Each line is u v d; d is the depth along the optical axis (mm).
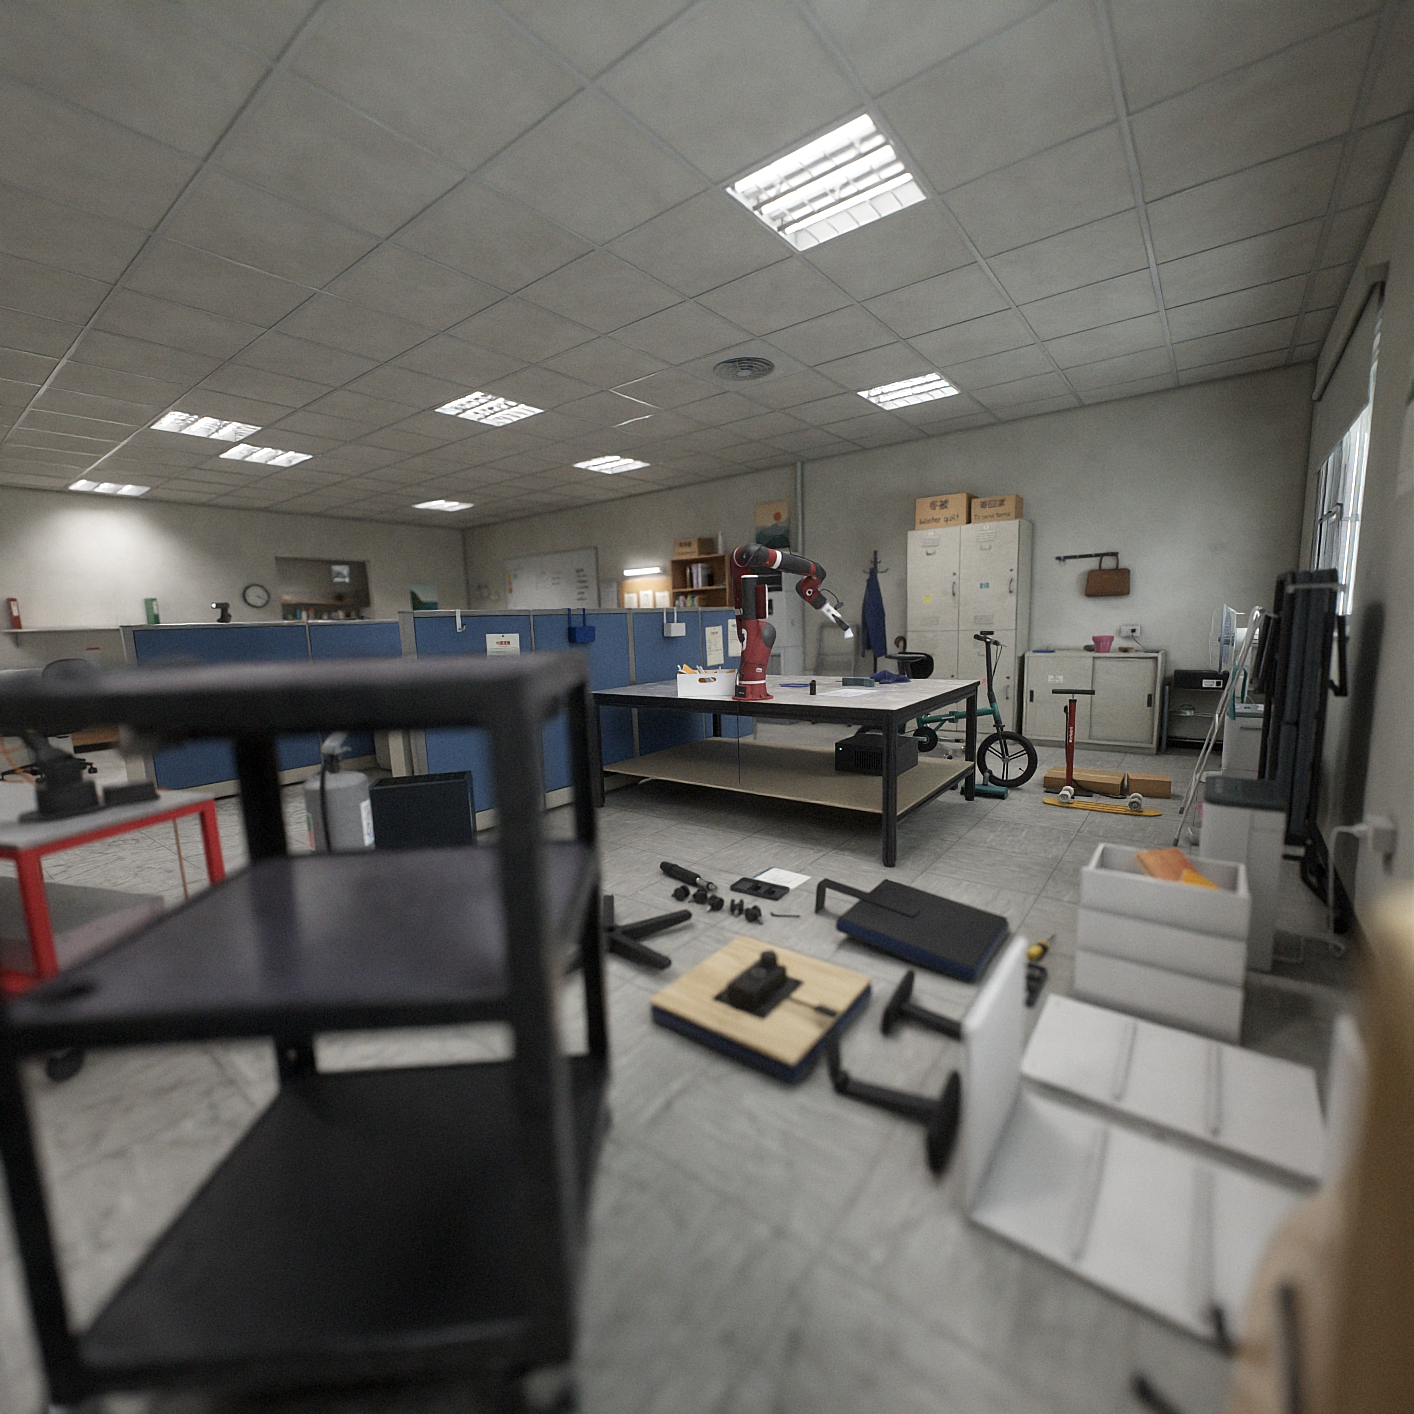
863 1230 1194
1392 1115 434
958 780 3595
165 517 7442
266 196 2345
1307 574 2123
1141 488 4984
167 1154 1428
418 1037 1807
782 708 3098
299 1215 1043
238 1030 774
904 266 2977
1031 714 5304
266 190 2308
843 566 6537
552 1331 853
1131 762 4653
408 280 2943
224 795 4532
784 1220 1219
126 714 718
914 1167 1325
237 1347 846
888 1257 1142
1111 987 1800
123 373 3844
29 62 1772
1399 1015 425
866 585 6065
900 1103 1453
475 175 2270
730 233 2674
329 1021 779
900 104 2026
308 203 2392
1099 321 3628
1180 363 4310
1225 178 2431
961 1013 1826
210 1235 1014
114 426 4801
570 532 8862
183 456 5660
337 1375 848
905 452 6018
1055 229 2728
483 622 3500
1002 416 5350
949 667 5596
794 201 2587
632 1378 973
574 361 3918
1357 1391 465
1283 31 1816
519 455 6010
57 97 1889
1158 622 5033
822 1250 1159
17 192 2279
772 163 2262
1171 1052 1609
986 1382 952
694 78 1902
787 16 1716
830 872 2861
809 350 3881
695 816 3747
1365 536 2435
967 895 2580
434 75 1859
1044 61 1886
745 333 3607
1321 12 1761
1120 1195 1228
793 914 2470
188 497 7313
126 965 892
